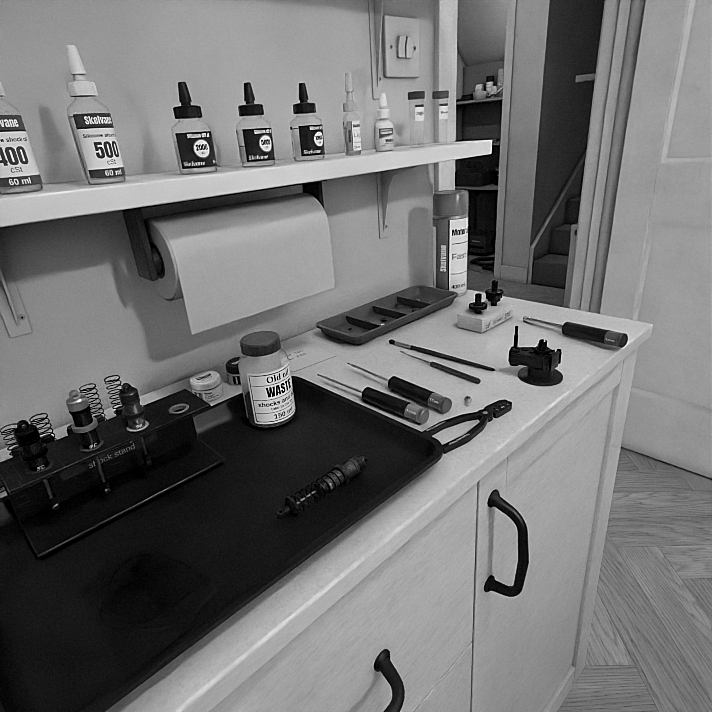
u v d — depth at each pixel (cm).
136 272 64.5
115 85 57.8
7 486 39.3
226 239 58.3
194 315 57.5
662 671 115.1
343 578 37.8
